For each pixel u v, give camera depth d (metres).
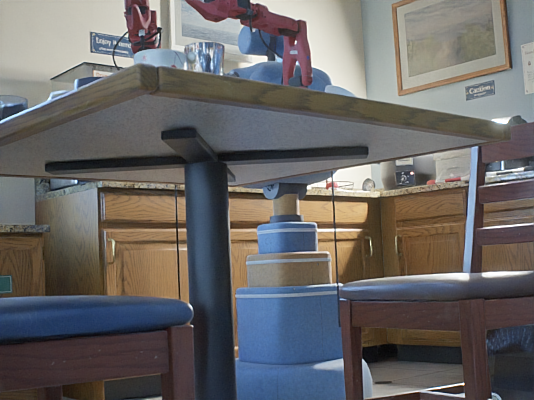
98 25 4.028
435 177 4.459
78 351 1.019
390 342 4.264
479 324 1.524
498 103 4.485
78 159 1.399
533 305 1.631
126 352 1.064
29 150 1.278
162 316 1.093
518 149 2.015
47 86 3.819
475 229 2.062
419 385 3.373
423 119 1.223
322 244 4.019
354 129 1.223
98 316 1.032
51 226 3.578
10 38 3.716
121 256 3.285
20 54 3.743
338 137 1.291
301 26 1.675
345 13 5.212
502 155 2.053
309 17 4.996
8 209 3.638
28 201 3.705
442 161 4.241
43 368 0.987
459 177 3.960
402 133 1.278
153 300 1.104
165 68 0.914
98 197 3.260
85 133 1.155
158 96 0.941
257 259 2.975
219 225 1.381
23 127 1.109
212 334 1.359
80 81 1.338
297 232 2.960
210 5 1.481
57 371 0.998
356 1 5.293
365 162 1.609
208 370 1.354
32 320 0.968
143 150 1.335
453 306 1.568
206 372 1.354
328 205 4.062
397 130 1.248
